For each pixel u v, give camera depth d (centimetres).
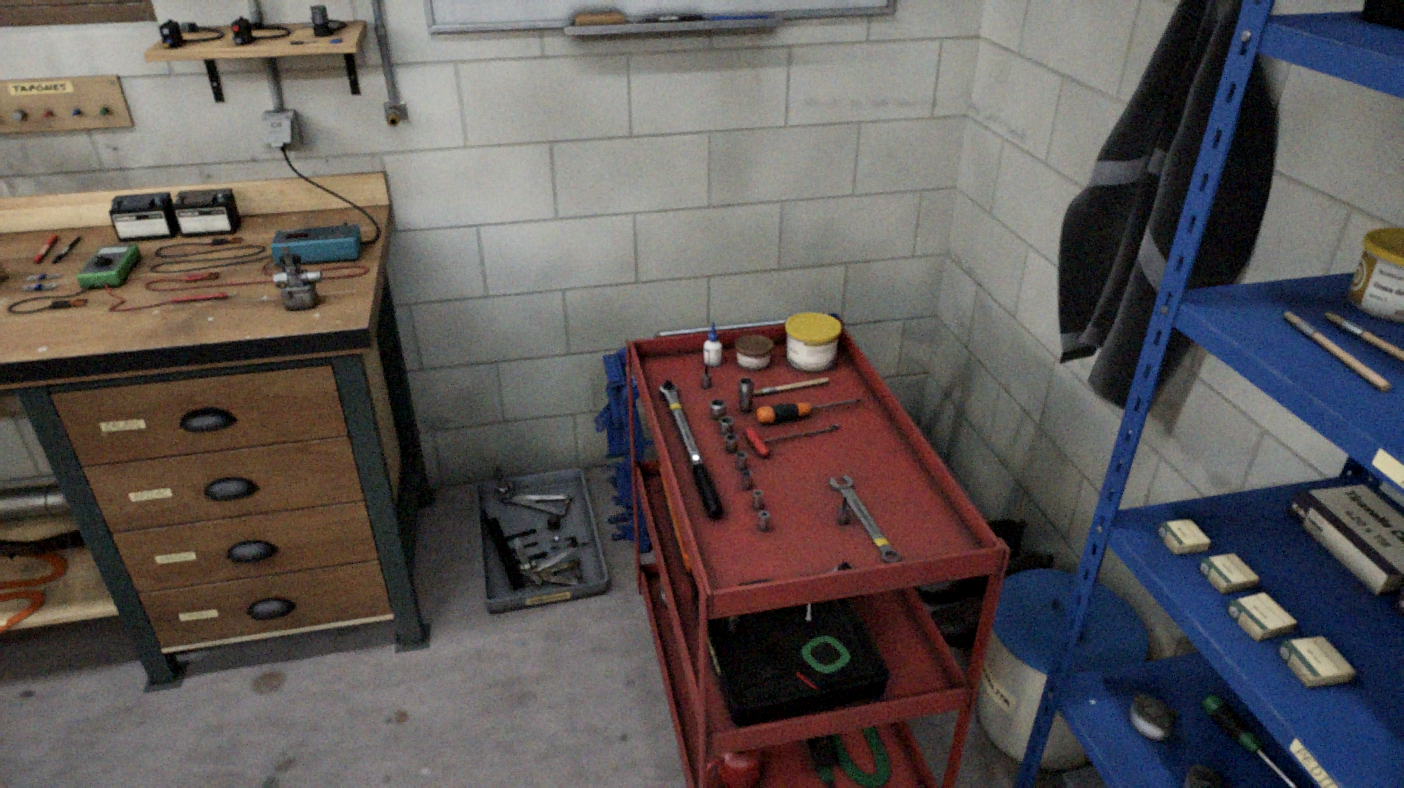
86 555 220.2
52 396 171.9
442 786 191.1
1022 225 227.4
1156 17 173.8
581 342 258.9
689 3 216.6
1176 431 181.2
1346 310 110.5
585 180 235.0
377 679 214.3
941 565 133.2
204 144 211.6
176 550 194.8
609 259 247.6
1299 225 147.5
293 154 216.8
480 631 226.7
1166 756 139.6
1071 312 179.9
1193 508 134.0
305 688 212.1
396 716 205.7
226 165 215.0
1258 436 160.8
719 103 232.0
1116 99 187.6
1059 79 205.8
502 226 236.6
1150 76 157.5
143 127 207.1
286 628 211.8
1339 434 91.8
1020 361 235.5
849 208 254.9
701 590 127.1
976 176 246.9
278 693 210.9
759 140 239.2
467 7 207.0
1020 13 217.9
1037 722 156.6
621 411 224.7
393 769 194.4
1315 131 142.7
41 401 171.9
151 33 198.0
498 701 209.1
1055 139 209.8
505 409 264.9
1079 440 213.9
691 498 150.0
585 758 196.7
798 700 148.5
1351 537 123.6
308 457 190.0
